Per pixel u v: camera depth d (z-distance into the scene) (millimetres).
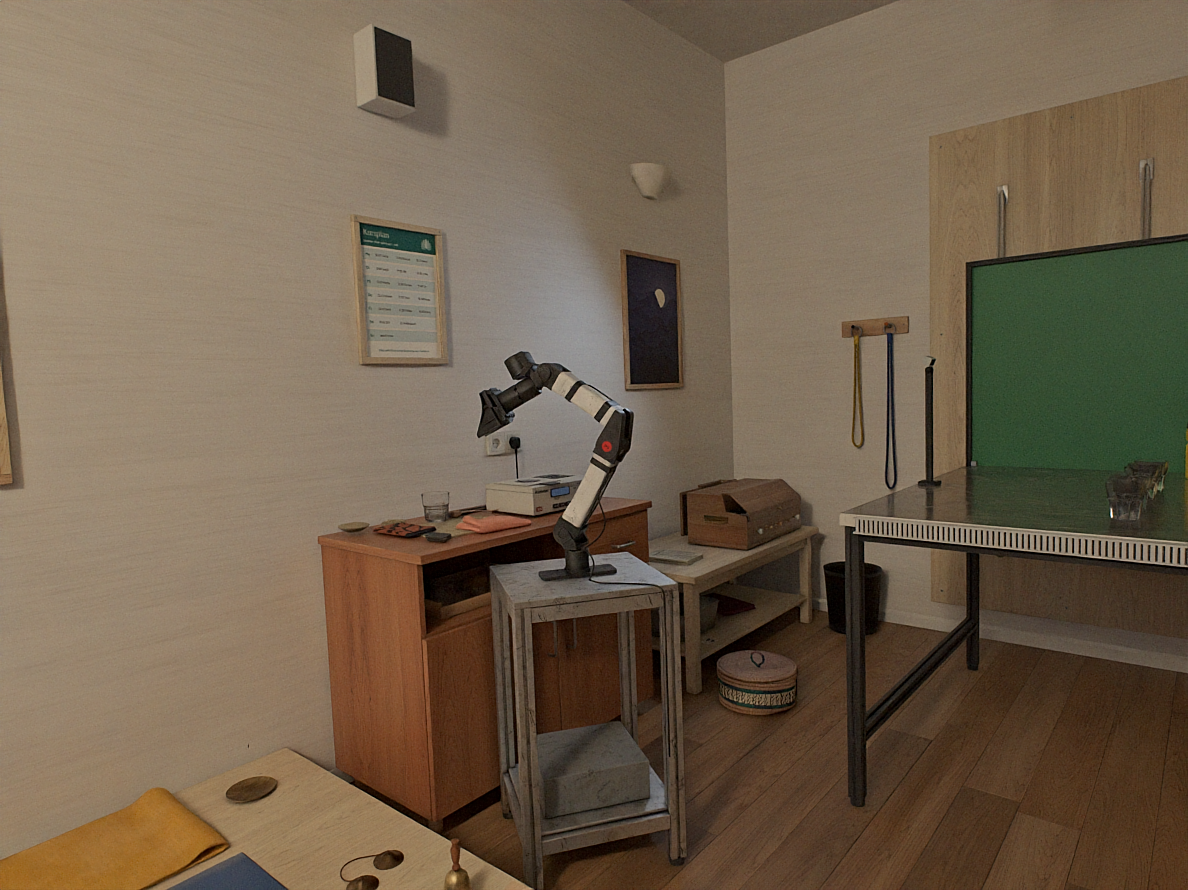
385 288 2402
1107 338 2684
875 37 3497
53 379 1728
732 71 3984
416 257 2492
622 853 1926
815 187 3743
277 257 2133
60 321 1737
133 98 1844
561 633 2334
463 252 2657
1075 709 2646
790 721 2638
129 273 1845
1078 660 3092
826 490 3836
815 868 1838
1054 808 2052
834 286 3721
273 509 2139
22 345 1682
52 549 1733
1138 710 2620
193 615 1976
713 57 3927
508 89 2808
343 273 2295
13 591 1679
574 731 2081
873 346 3621
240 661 2074
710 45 3796
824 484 3840
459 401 2656
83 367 1774
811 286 3798
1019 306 2858
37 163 1697
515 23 2829
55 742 1745
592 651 2453
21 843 1699
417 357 2490
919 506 2105
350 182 2307
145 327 1874
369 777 2165
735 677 2707
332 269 2266
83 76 1762
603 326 3269
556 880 1830
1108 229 2960
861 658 2061
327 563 2219
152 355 1888
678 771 1849
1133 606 3009
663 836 1991
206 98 1976
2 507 1660
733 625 3278
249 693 2096
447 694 1990
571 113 3082
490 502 2533
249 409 2080
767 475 4046
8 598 1672
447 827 2071
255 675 2108
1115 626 3054
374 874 1568
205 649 2002
